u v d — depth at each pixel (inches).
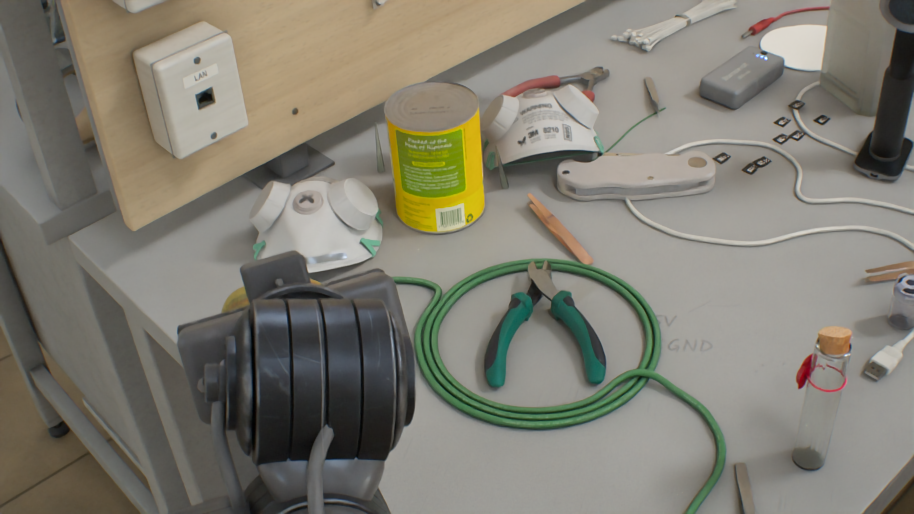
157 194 34.47
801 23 45.64
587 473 27.63
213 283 34.67
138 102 32.51
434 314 32.51
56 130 38.29
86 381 61.10
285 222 34.05
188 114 31.95
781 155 38.04
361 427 16.64
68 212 40.02
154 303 34.09
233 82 32.57
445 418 29.48
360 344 16.72
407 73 39.75
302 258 21.27
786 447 27.75
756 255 33.88
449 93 35.06
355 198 34.40
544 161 38.72
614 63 43.86
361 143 40.47
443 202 35.04
